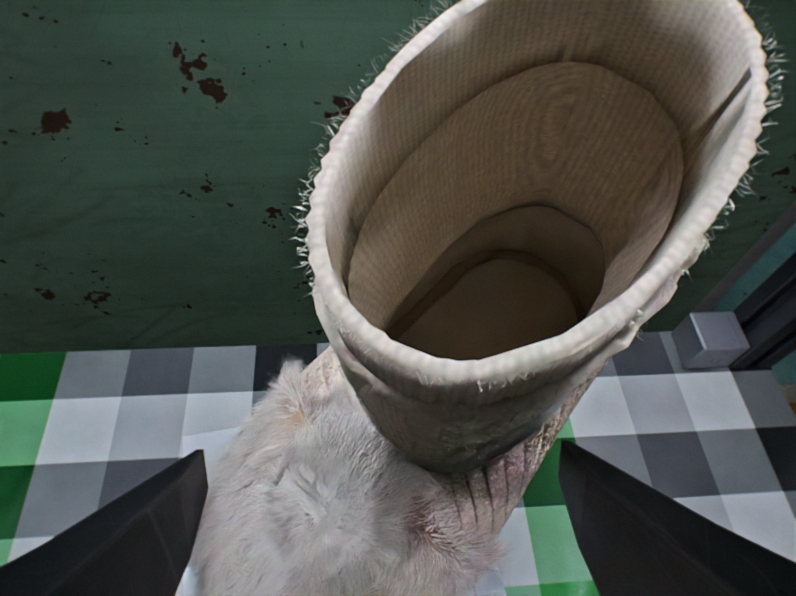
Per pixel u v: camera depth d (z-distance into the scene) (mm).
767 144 696
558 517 404
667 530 85
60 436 415
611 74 75
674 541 82
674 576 83
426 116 64
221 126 615
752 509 415
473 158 90
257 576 111
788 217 826
